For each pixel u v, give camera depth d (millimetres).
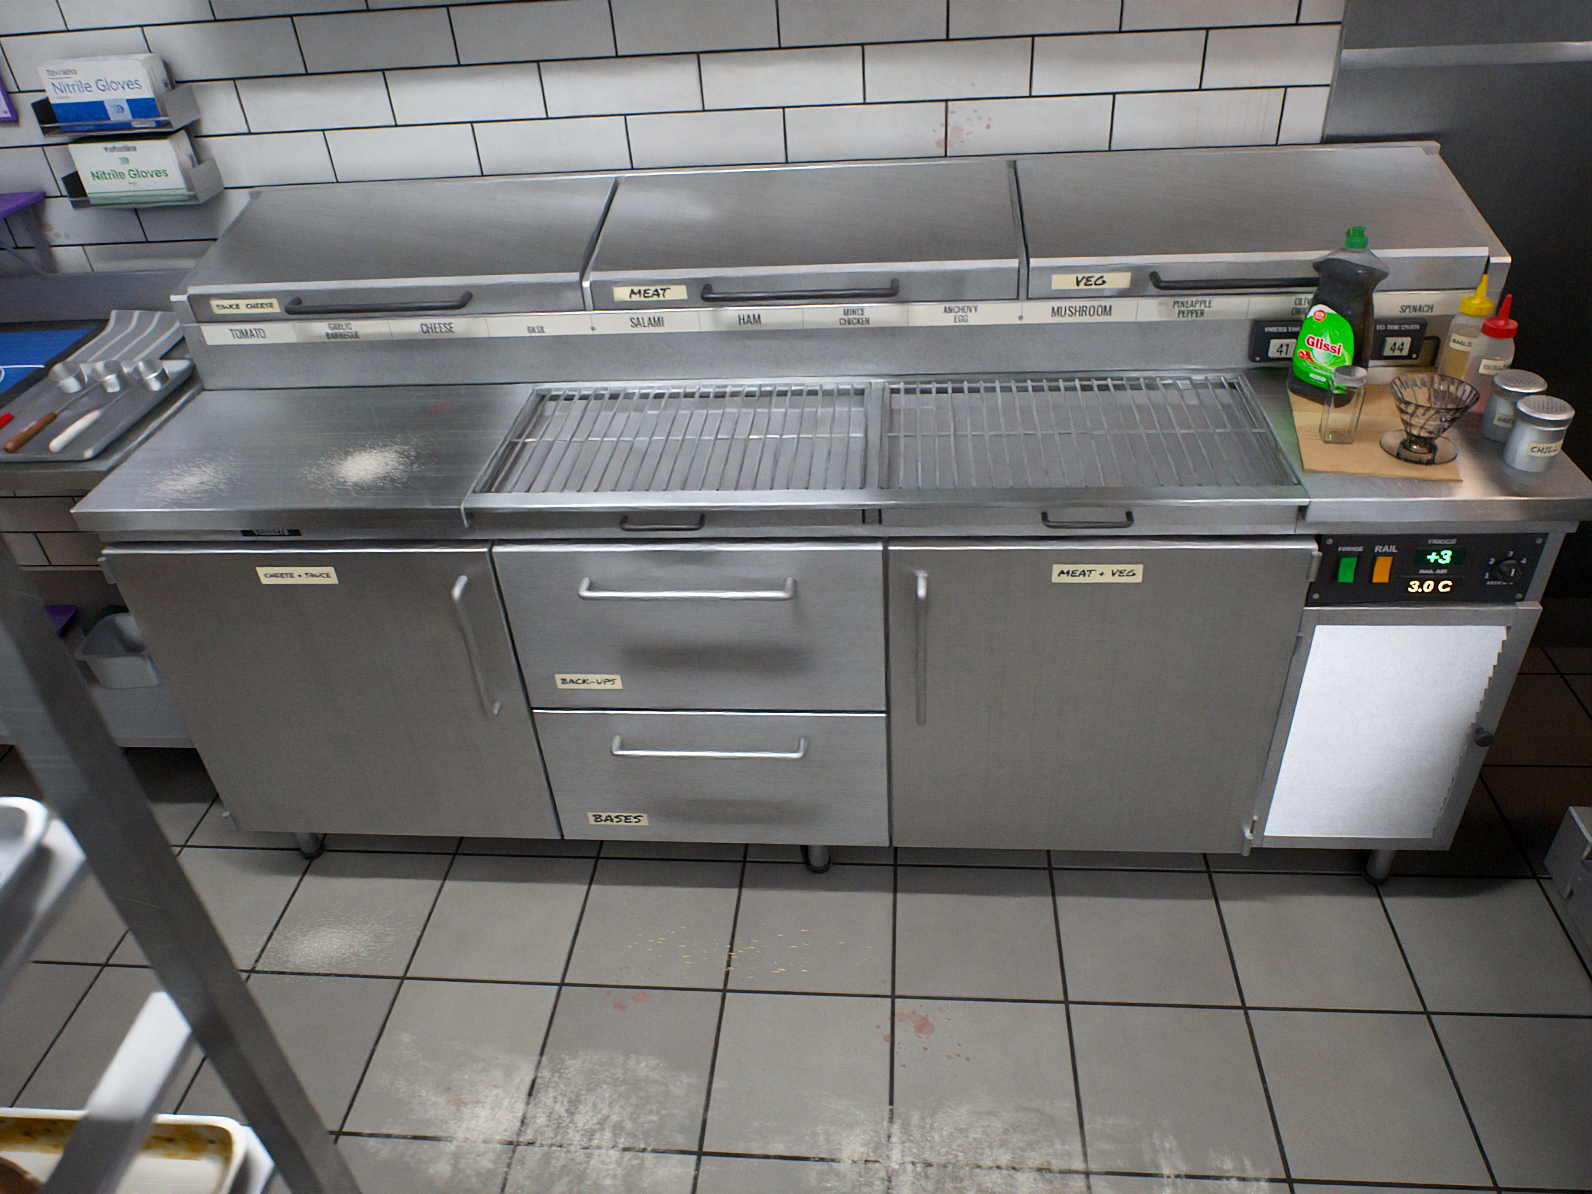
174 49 2182
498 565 1795
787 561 1744
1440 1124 1775
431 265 2008
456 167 2270
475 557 1790
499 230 2077
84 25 2170
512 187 2192
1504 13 1958
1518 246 2181
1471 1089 1817
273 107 2231
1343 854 2220
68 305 2475
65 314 2488
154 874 540
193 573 1857
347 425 1978
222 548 1834
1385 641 1765
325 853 2388
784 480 1832
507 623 1871
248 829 2214
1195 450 1829
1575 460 2425
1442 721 1836
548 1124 1870
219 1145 685
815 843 2099
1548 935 2039
